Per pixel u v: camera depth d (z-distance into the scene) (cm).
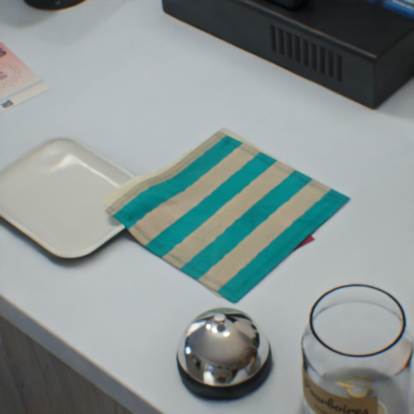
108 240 112.5
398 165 117.9
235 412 96.7
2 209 116.2
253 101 127.6
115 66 134.5
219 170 119.2
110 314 106.0
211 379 96.5
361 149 120.2
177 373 100.3
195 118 126.2
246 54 134.2
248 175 118.3
